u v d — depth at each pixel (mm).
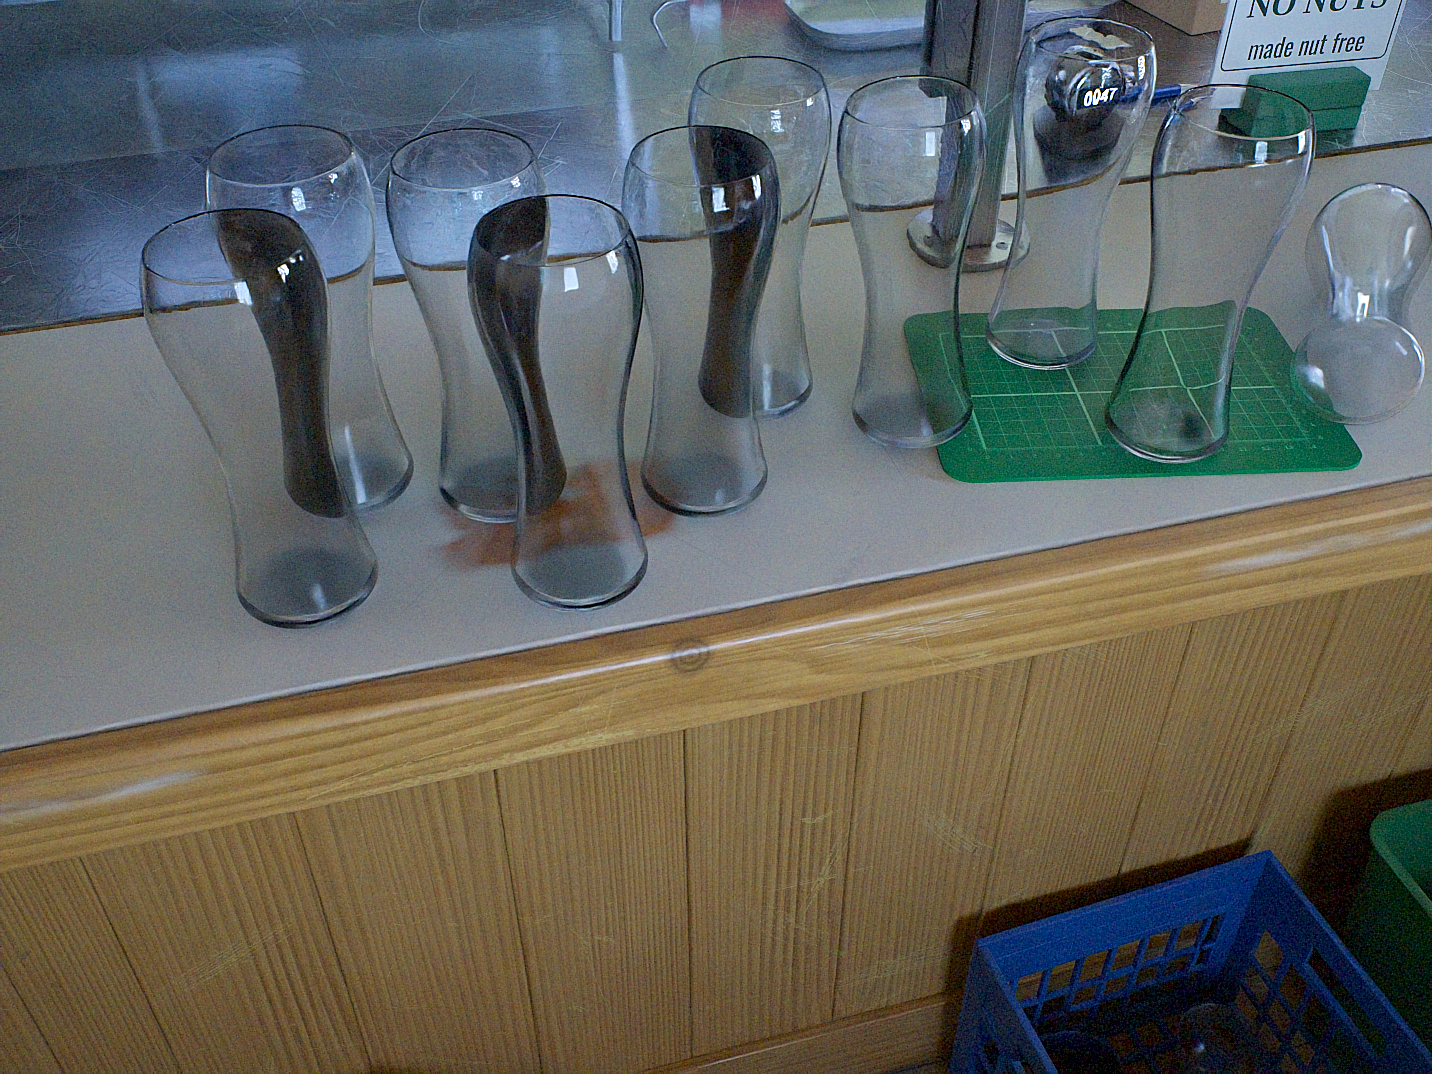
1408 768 1300
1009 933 1206
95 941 955
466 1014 1130
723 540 552
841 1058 1323
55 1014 991
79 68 923
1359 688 1193
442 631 512
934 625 534
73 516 563
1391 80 903
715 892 1119
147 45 954
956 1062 1313
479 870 1021
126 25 983
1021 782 1141
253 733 475
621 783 1004
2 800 460
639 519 562
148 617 518
